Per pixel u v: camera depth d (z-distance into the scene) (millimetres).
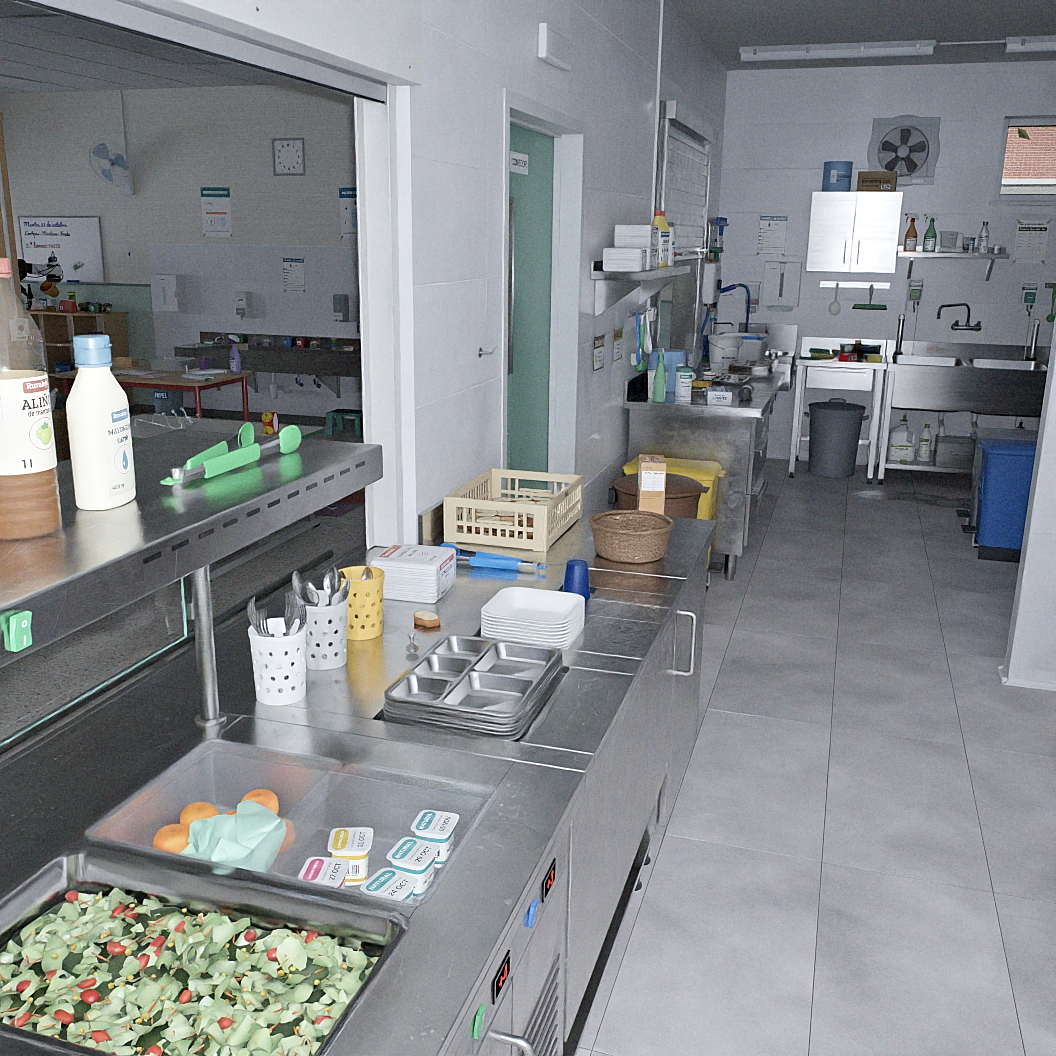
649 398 5401
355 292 9166
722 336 6760
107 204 9684
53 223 9889
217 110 9125
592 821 1891
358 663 2111
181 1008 1222
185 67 8029
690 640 3016
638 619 2374
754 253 8094
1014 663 4176
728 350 6592
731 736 3723
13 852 1457
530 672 2050
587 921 1933
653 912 2748
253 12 1837
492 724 1810
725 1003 2425
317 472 1453
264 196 9196
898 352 7876
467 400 3149
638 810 2388
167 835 1593
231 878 1400
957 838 3107
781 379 6284
